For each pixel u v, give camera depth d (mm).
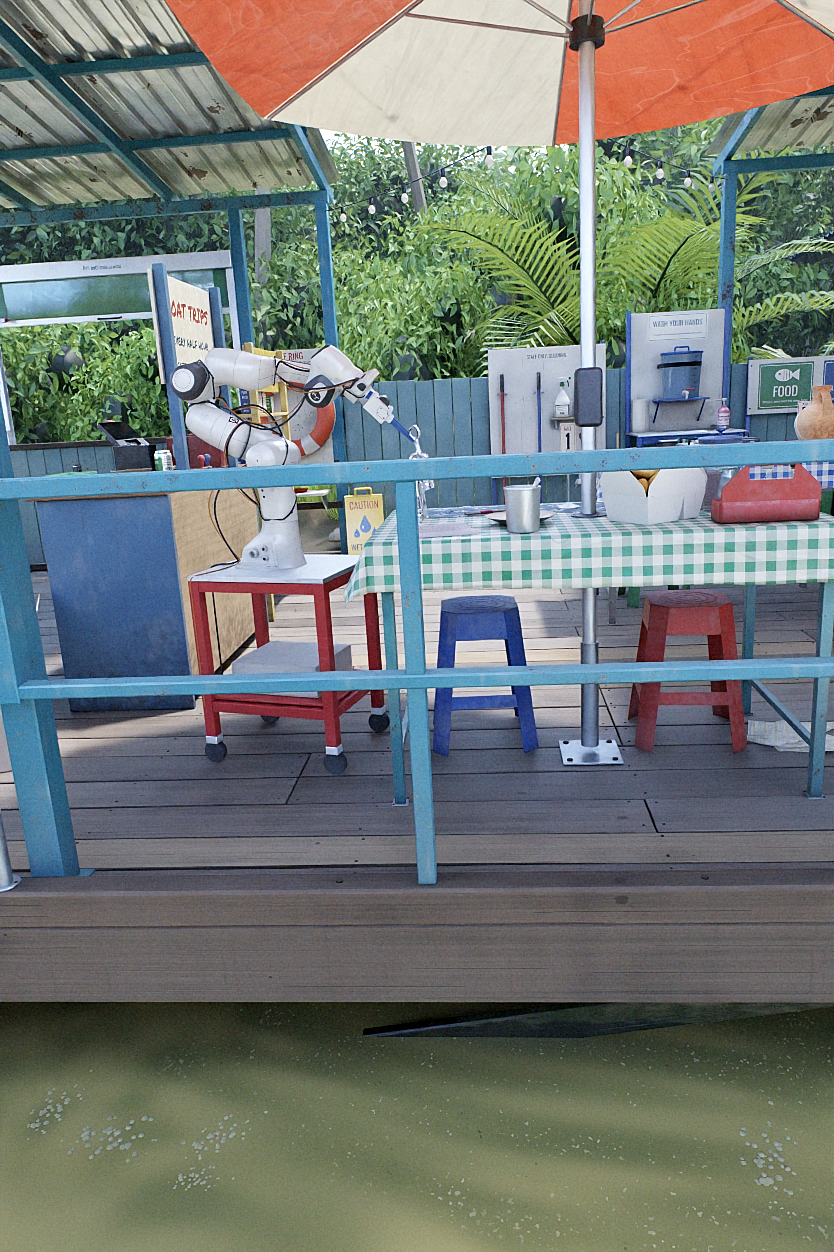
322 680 1781
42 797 1966
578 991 1911
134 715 3237
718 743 2702
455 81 2764
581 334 2356
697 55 2666
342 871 2064
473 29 2557
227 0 2029
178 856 2172
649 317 5789
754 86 2769
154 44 4209
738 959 1865
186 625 3217
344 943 1921
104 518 3109
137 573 3153
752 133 5523
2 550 1790
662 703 2616
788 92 2780
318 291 15619
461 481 6217
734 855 2042
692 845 2097
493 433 6040
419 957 1917
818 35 2543
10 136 5102
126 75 4467
